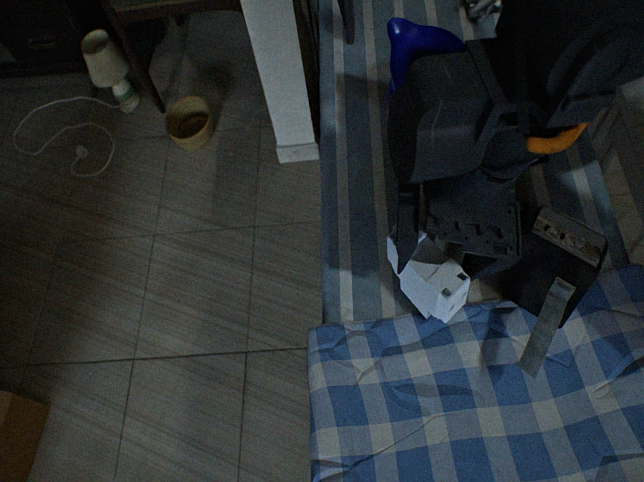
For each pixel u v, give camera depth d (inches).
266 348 57.64
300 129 64.27
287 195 66.88
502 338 19.50
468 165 12.14
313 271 61.26
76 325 62.23
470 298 20.41
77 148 73.56
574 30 9.28
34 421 55.44
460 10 27.87
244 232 65.11
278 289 60.79
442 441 18.14
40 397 58.64
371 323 20.43
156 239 66.40
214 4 60.89
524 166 13.01
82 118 78.25
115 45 69.81
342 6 26.40
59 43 76.16
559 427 17.86
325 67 27.32
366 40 27.80
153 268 64.45
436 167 11.87
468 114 11.25
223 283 62.15
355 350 20.00
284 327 58.49
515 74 10.65
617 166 62.35
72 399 58.01
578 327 19.32
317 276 60.88
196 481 52.25
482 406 18.49
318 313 58.71
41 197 72.17
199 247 64.97
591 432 17.67
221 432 54.12
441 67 11.23
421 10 28.27
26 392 59.16
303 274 61.25
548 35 9.80
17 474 53.42
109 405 57.11
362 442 18.45
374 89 26.14
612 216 21.27
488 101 10.97
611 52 9.46
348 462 18.18
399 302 20.71
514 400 18.45
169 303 61.89
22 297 65.06
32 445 55.25
